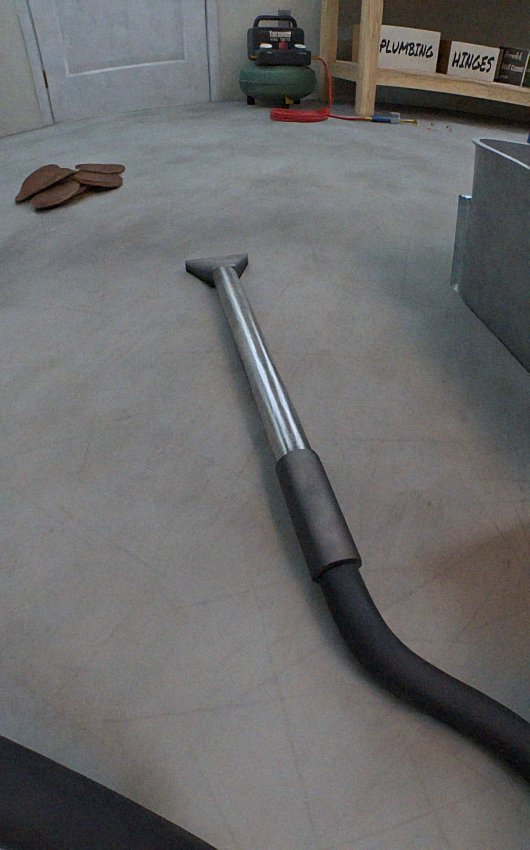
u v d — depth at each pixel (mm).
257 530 390
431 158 1262
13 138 1805
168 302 631
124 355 551
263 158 1167
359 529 389
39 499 410
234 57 1914
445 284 674
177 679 306
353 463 438
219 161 1150
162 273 691
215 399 497
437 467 433
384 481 423
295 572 364
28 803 98
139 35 1729
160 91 1976
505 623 326
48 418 481
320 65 1969
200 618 338
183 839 134
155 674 308
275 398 444
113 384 516
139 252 747
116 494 414
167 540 383
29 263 747
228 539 384
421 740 272
